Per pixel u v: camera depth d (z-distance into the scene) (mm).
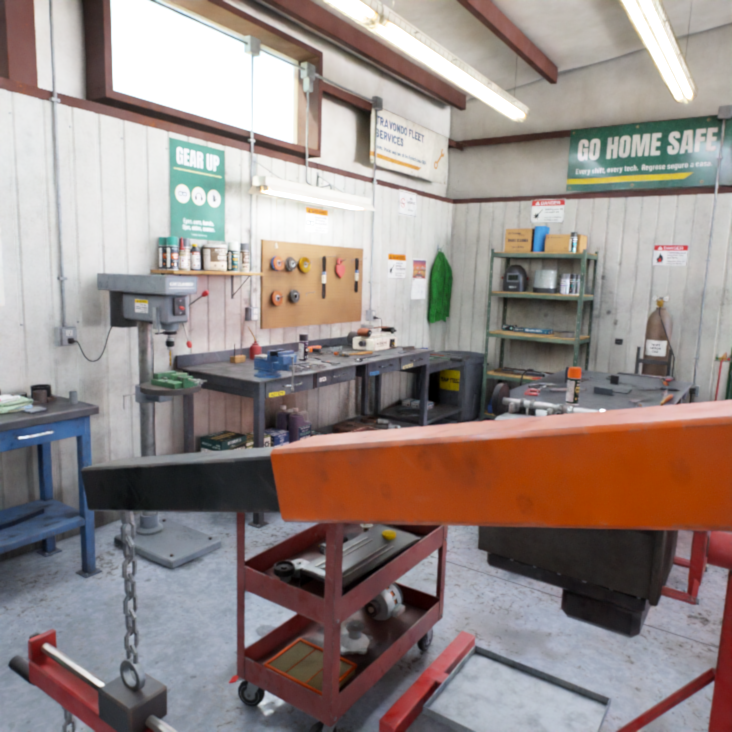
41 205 3105
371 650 2279
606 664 2459
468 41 5261
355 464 512
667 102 5742
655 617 2817
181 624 2637
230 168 4117
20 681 2245
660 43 3640
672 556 1707
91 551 3027
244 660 2087
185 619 2676
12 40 2907
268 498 585
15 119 2957
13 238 3010
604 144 5913
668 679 2379
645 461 383
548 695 2016
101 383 3497
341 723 2089
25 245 3062
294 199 4387
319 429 5124
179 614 2713
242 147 4182
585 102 6138
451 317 7042
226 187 4107
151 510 694
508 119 6598
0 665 2330
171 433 3965
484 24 4742
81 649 2443
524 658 2481
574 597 1685
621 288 5977
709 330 5592
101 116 3318
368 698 2217
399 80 6049
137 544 3282
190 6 3900
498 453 438
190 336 4001
